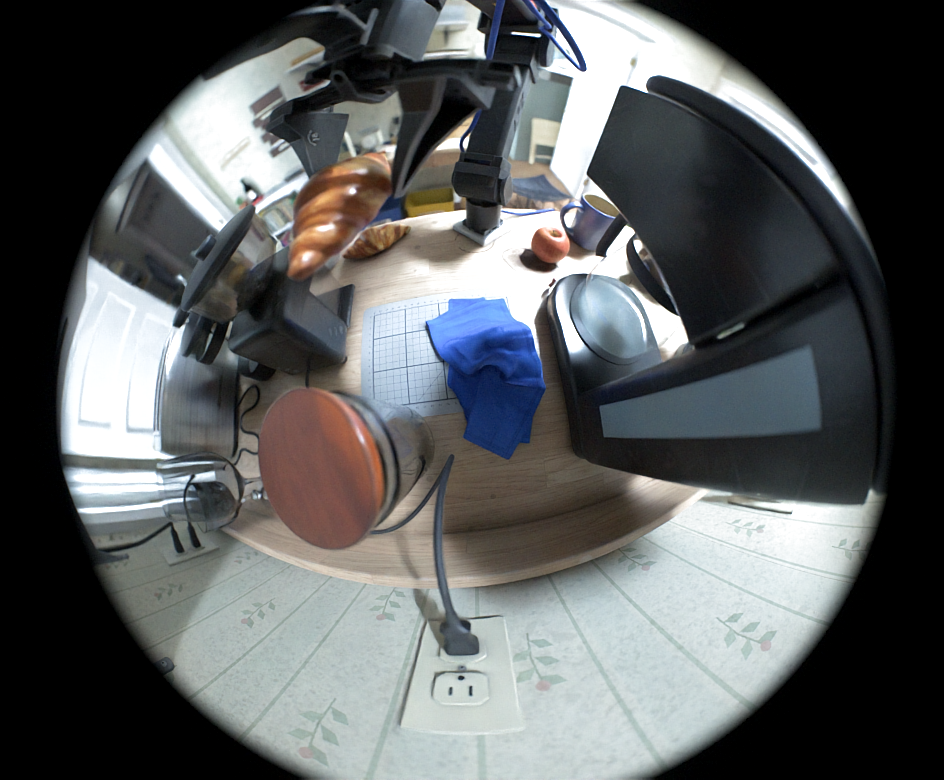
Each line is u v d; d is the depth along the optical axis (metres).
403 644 0.084
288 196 0.734
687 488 0.179
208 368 0.181
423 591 0.163
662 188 0.051
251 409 0.260
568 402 0.254
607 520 0.196
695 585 0.064
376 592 0.152
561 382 0.280
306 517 0.084
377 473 0.093
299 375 0.276
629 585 0.111
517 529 0.234
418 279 0.304
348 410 0.096
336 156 0.067
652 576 0.107
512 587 0.162
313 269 0.076
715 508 0.140
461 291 0.297
